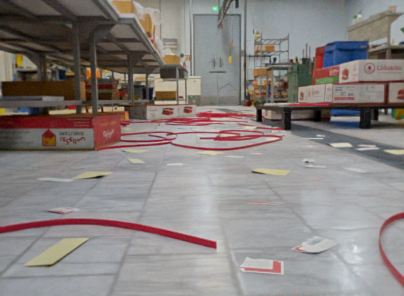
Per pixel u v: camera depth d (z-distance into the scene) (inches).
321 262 21.91
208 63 537.70
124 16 118.15
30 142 71.71
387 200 34.98
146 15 149.35
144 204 34.36
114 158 61.54
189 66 534.71
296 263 21.80
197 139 89.49
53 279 20.12
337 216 30.39
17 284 19.60
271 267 21.26
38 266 21.68
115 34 148.25
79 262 22.20
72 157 63.02
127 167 53.24
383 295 18.19
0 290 19.00
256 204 34.04
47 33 147.13
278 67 329.82
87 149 70.94
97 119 72.28
